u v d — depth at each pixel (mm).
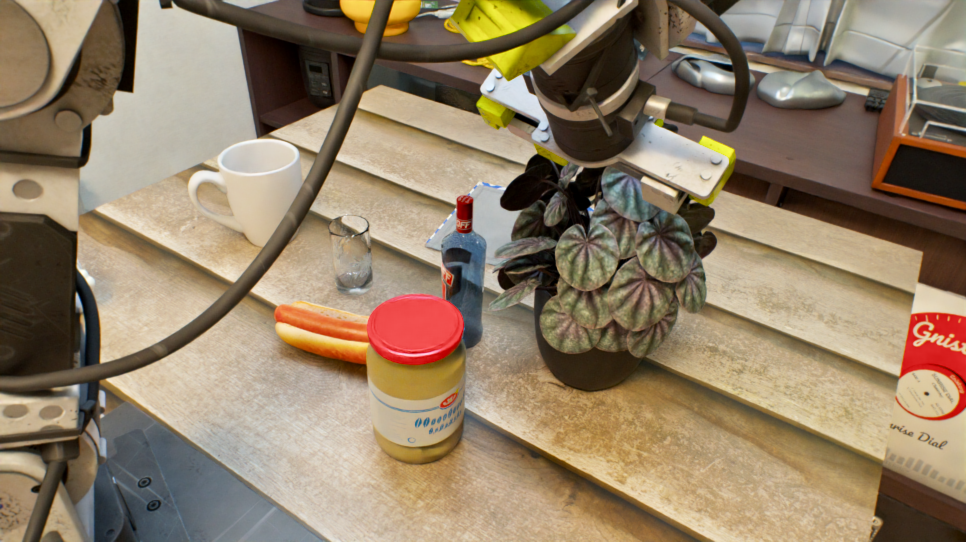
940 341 967
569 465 523
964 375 966
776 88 1147
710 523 488
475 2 282
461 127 1027
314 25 1409
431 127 1022
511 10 279
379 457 521
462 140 990
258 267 234
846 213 989
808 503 506
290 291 682
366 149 951
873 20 1228
